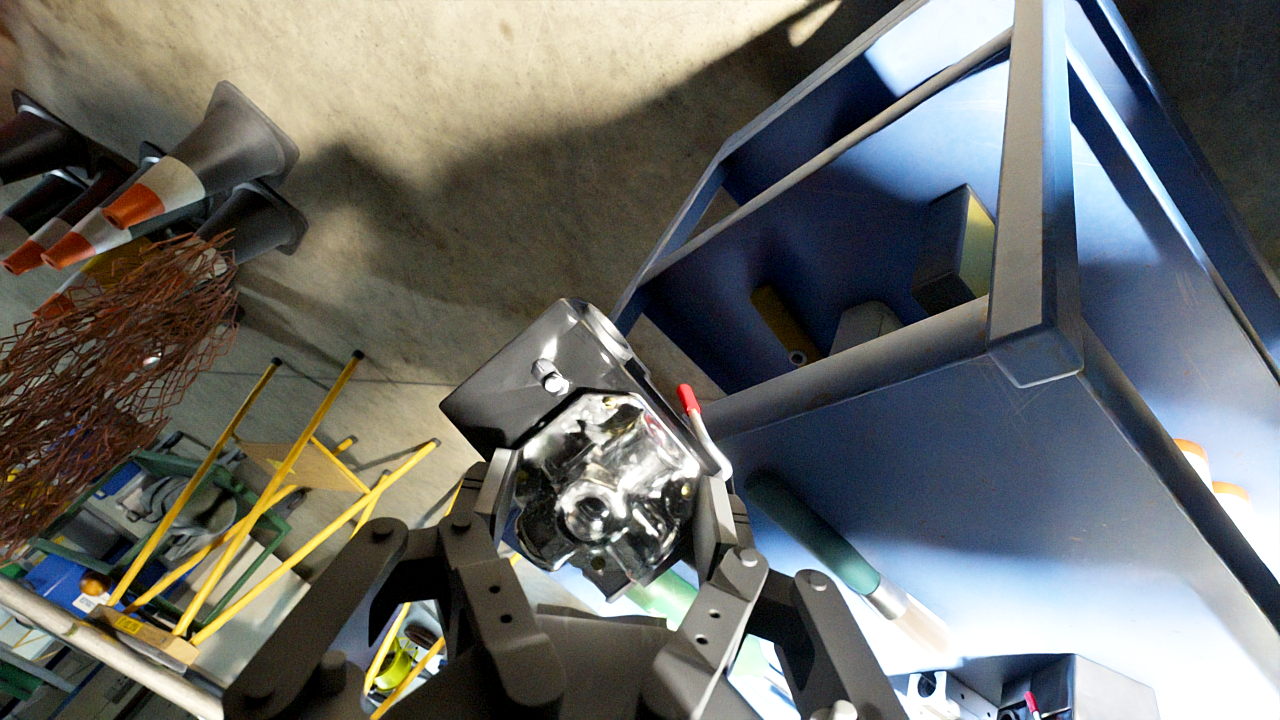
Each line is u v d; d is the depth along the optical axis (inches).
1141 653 16.60
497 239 66.62
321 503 152.99
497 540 7.62
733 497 8.52
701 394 71.30
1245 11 33.35
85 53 71.34
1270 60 34.29
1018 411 12.78
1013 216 12.46
